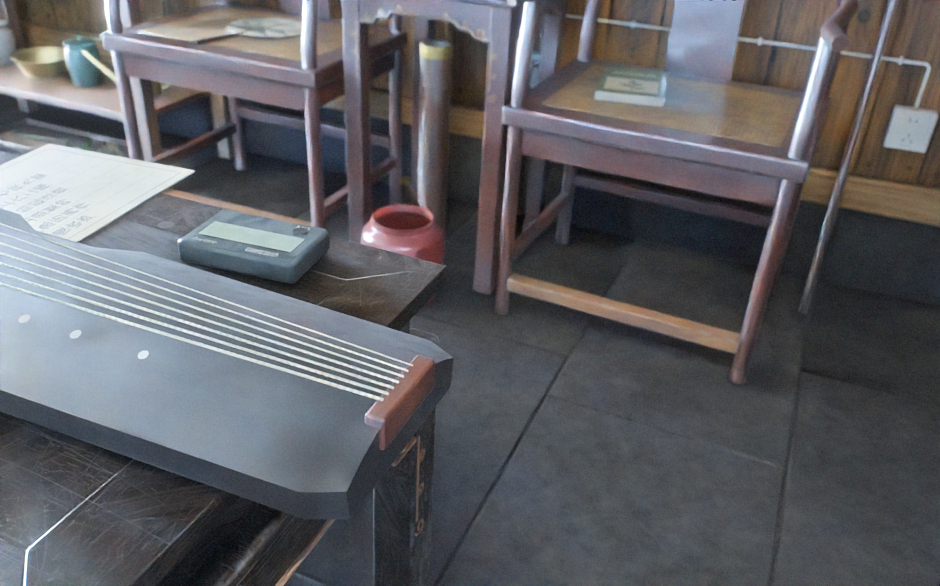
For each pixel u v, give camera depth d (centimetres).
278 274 62.2
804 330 190.6
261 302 50.9
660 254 220.4
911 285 203.5
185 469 41.9
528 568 127.1
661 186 217.9
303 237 65.1
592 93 175.5
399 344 48.0
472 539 131.5
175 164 257.8
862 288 209.0
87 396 43.6
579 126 160.3
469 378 168.3
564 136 162.8
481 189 185.3
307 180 252.5
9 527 41.4
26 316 47.6
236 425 41.5
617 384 169.0
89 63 244.3
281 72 183.1
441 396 48.7
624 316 175.3
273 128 261.8
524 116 164.5
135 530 41.5
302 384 43.2
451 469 145.0
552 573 126.5
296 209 234.3
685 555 131.0
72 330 46.7
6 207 71.9
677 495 142.3
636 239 228.7
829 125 194.5
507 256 182.6
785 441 156.1
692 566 129.1
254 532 50.4
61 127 274.7
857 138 179.8
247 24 211.0
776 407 165.0
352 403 42.2
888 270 204.1
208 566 48.0
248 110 245.4
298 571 124.9
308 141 190.1
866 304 202.3
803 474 148.5
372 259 67.2
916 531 137.8
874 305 202.0
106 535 41.2
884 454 154.3
